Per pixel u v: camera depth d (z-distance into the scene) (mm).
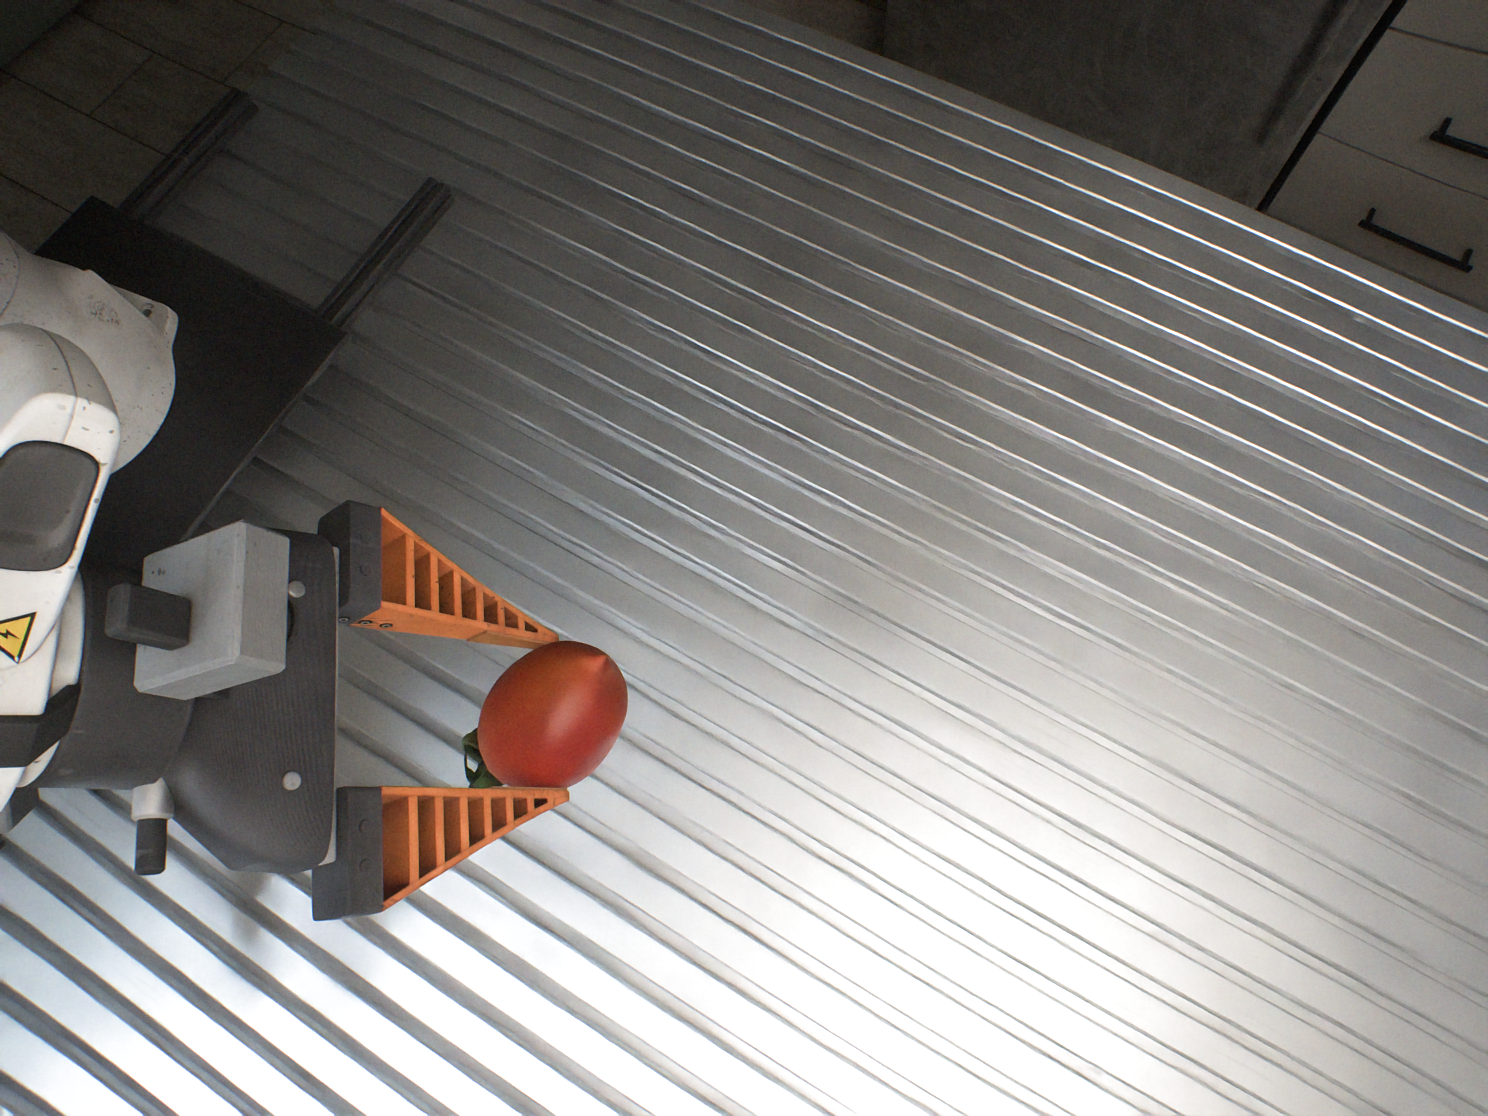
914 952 571
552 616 654
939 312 743
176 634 216
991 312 727
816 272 746
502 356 729
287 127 820
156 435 685
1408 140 1361
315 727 296
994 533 665
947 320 726
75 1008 574
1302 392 696
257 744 280
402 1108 550
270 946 584
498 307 744
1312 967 570
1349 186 1474
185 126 1921
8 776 217
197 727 268
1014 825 595
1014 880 584
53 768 238
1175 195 760
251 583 223
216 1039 566
